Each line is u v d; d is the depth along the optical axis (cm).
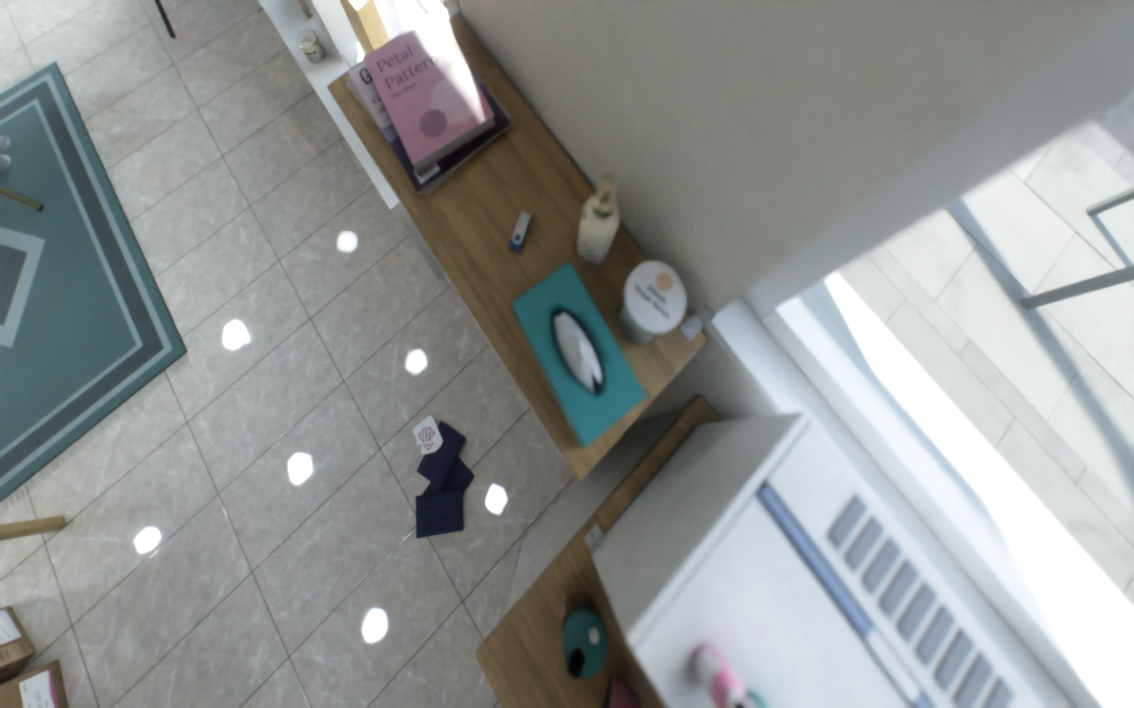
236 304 151.9
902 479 48.7
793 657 34.8
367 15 88.9
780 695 34.1
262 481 136.5
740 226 40.2
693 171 41.7
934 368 151.2
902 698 34.2
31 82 174.6
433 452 138.5
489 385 146.2
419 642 125.7
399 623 126.9
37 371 143.7
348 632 126.0
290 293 153.5
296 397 143.8
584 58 47.2
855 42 23.7
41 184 162.4
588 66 47.4
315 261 156.9
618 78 43.9
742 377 55.9
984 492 52.0
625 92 44.2
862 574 36.5
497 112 63.4
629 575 44.1
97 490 134.8
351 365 147.0
